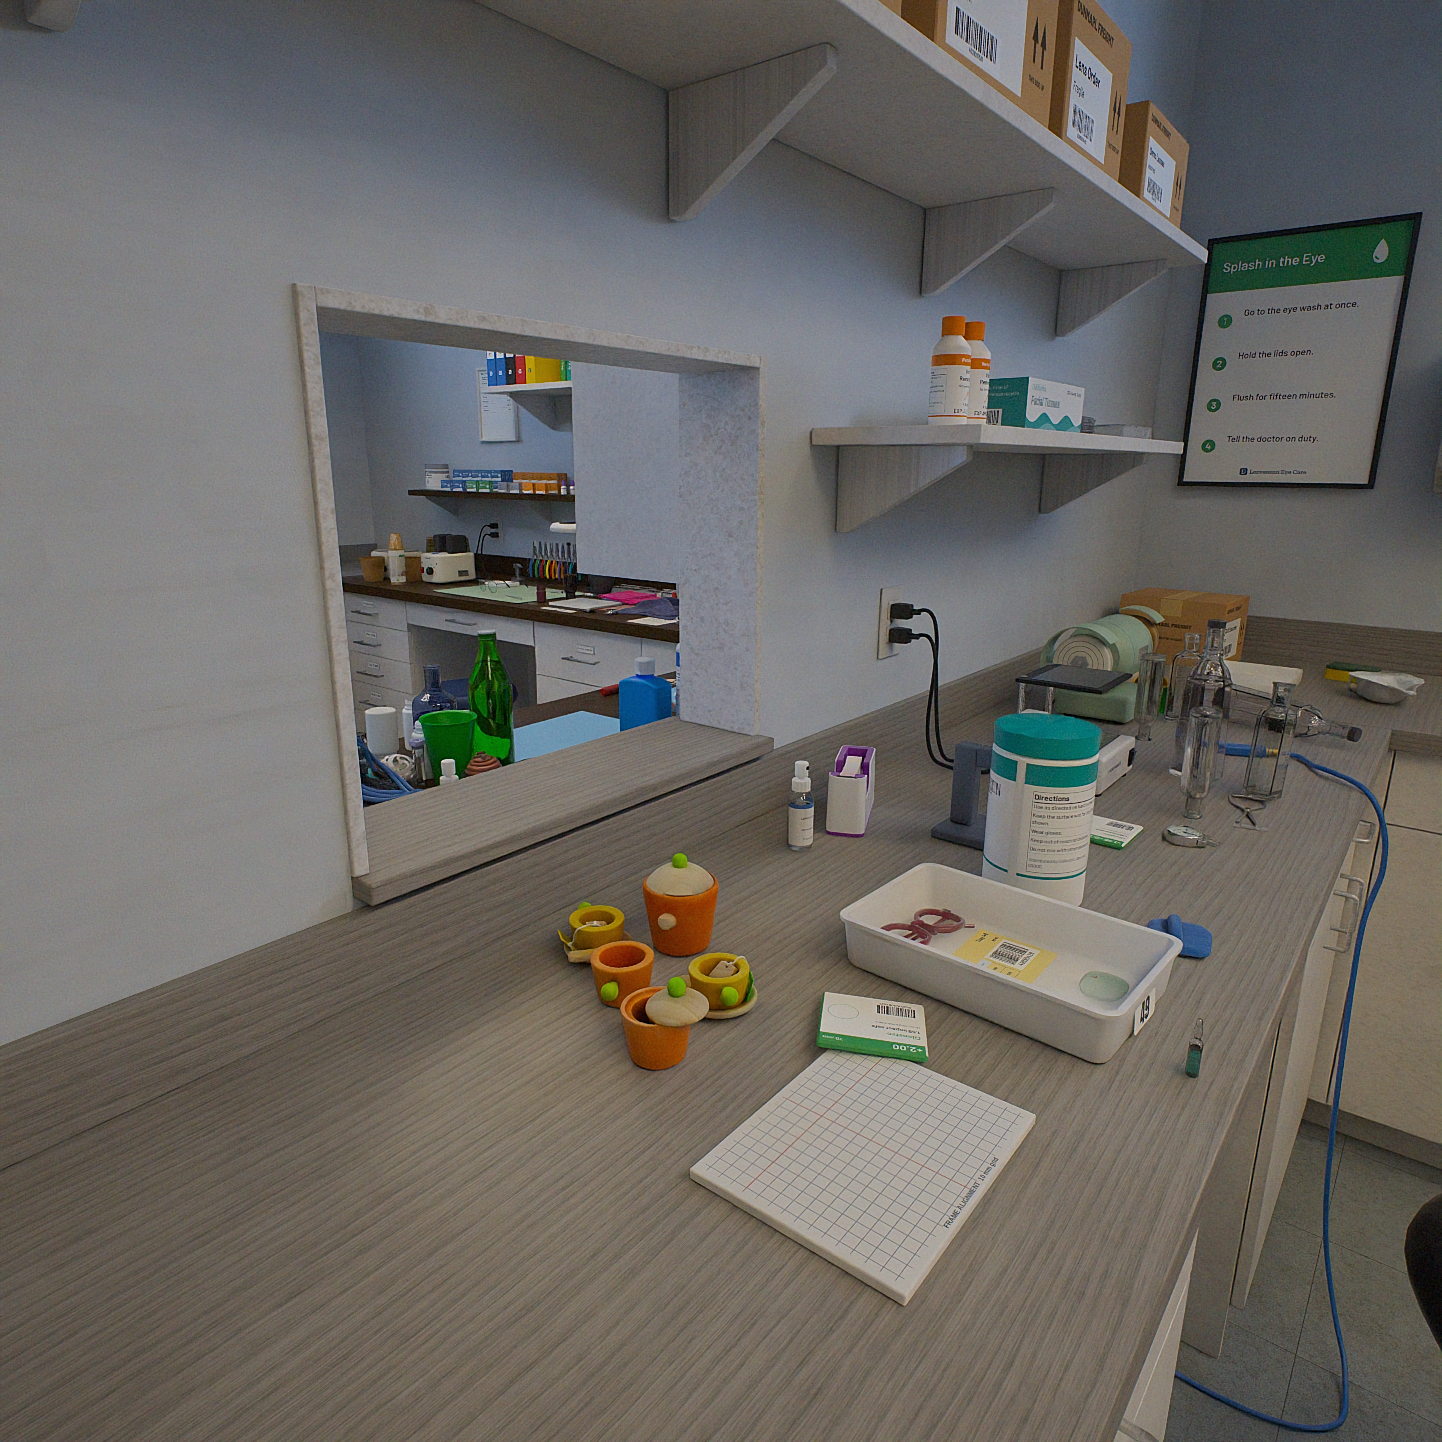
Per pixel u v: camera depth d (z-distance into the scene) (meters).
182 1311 0.531
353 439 4.650
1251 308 2.285
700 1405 0.479
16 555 0.602
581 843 1.021
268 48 0.668
